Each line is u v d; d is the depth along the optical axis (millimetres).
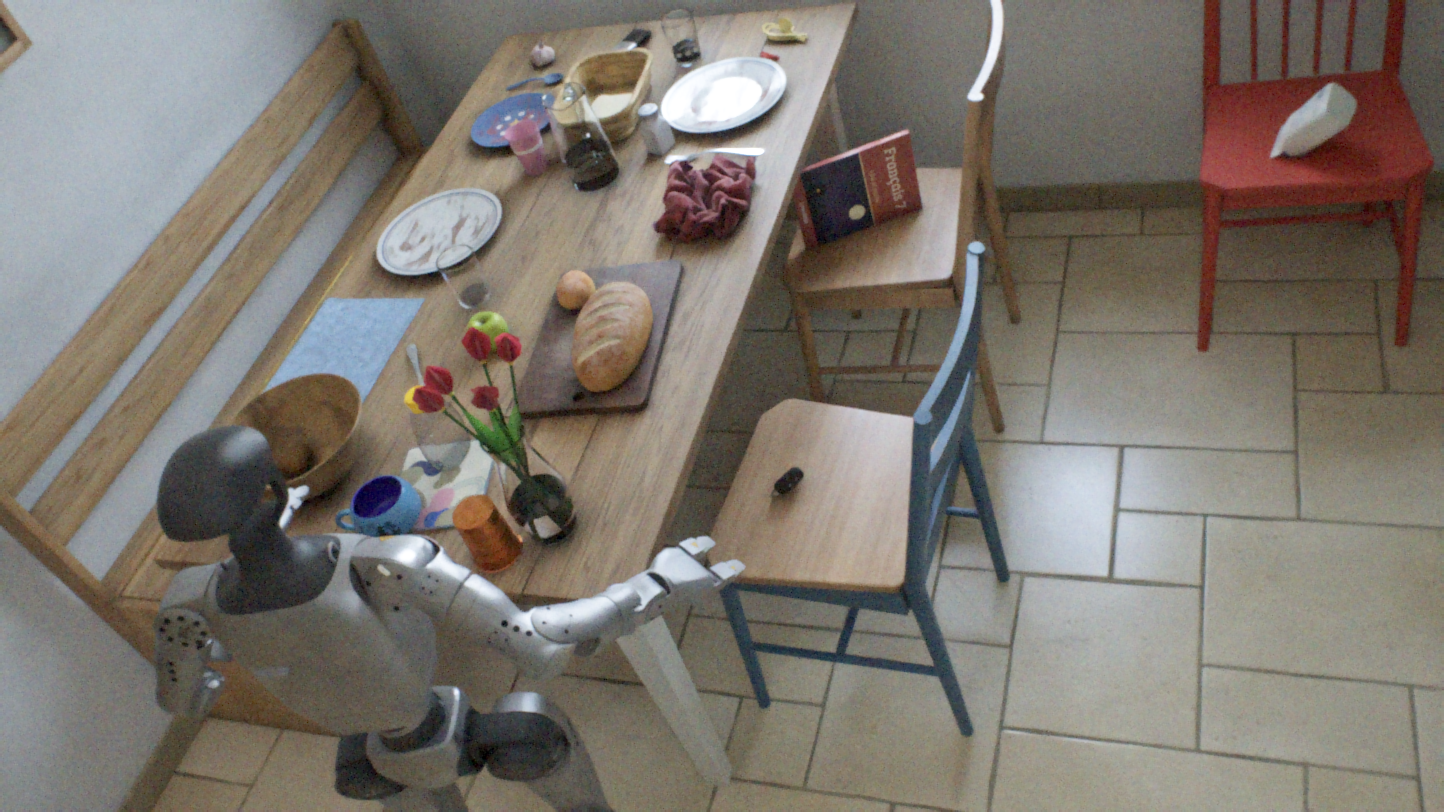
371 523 1928
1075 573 2486
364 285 2496
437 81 3509
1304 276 2870
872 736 2357
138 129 2608
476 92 2930
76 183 2470
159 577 2493
